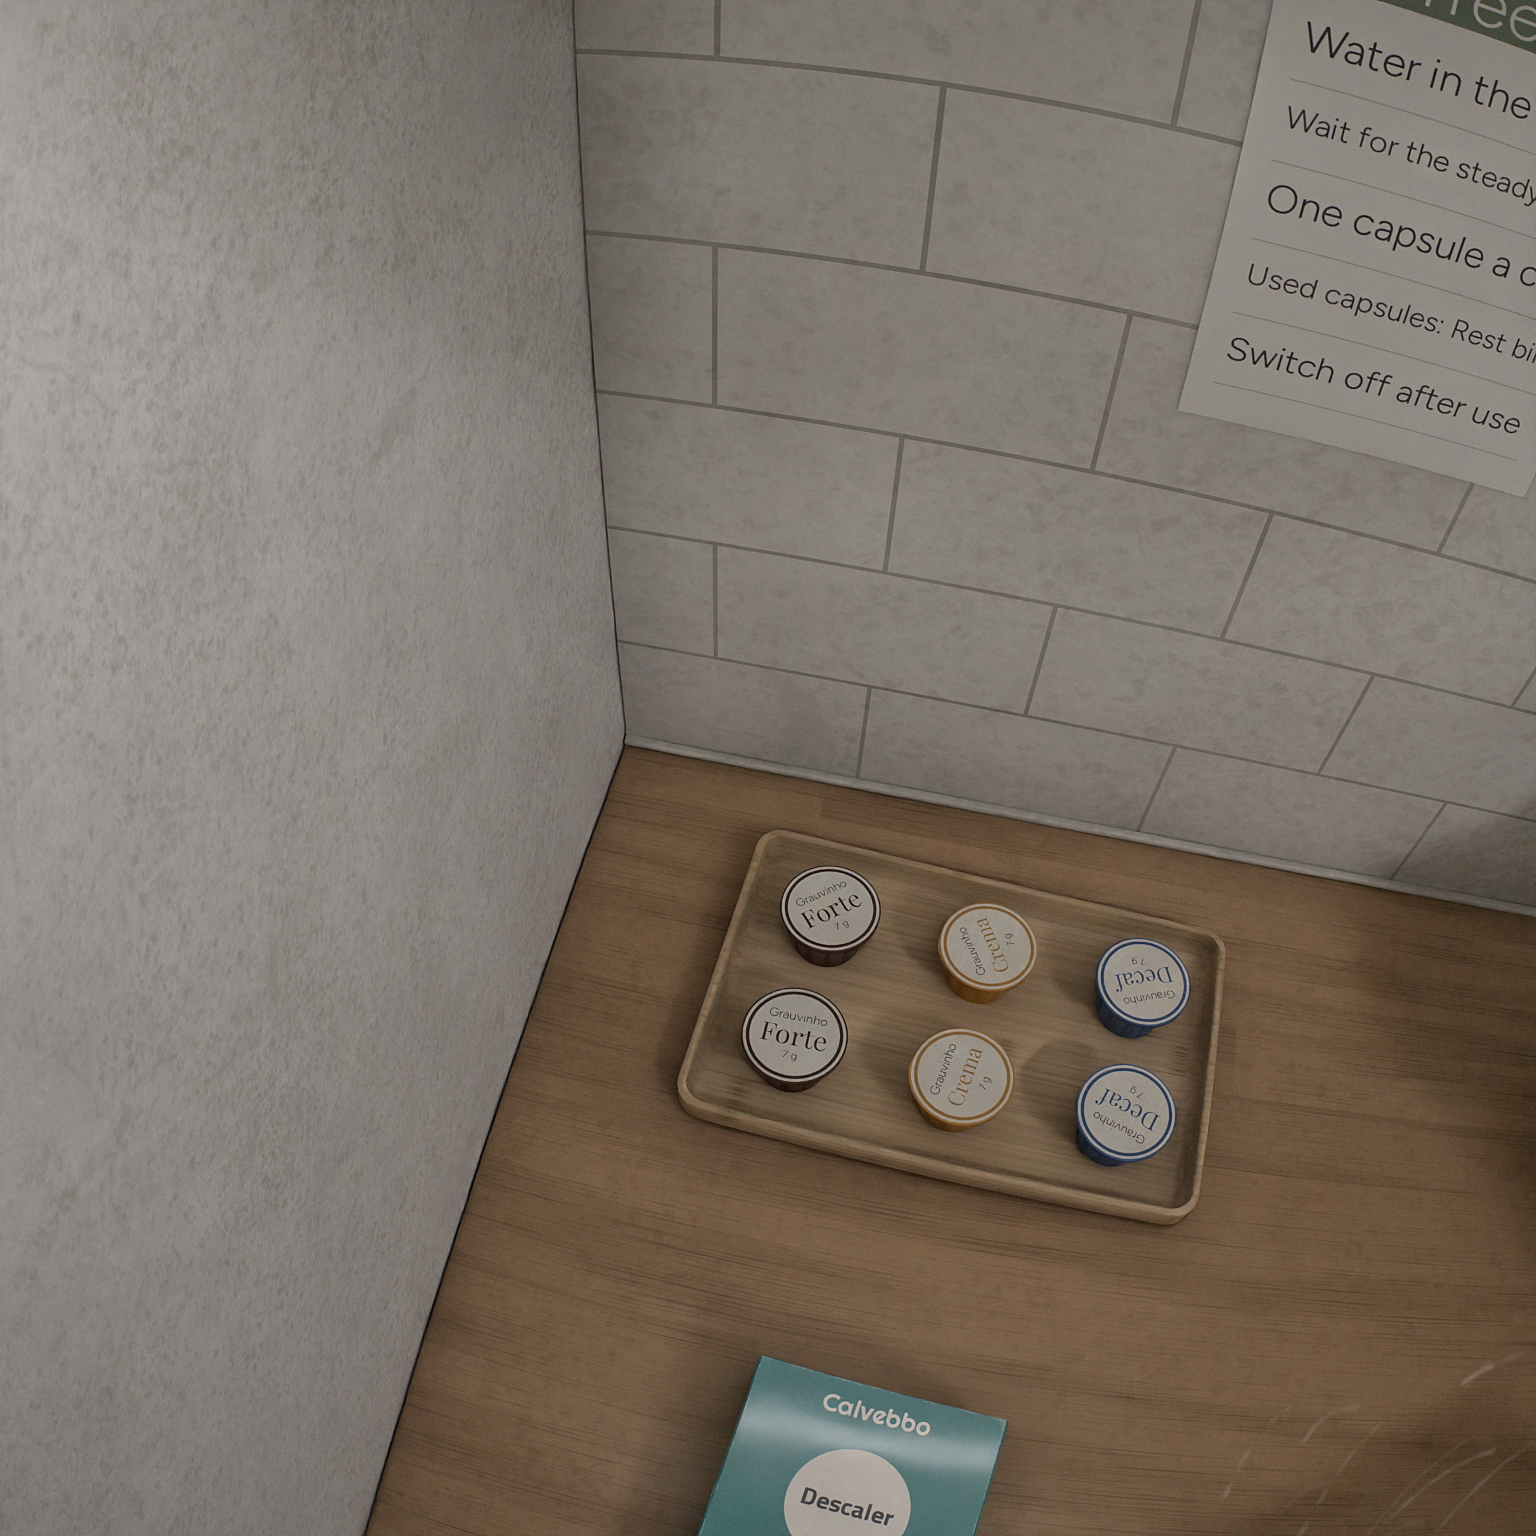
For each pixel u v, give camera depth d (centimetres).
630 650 60.7
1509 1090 54.6
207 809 25.9
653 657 60.8
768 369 46.0
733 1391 46.1
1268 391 41.4
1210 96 33.3
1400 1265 49.2
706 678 61.2
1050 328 41.9
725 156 39.0
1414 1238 50.0
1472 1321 47.2
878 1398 42.5
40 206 15.8
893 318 43.1
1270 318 39.1
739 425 48.5
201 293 21.2
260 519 25.8
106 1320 23.0
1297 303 38.3
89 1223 22.3
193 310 21.2
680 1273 49.2
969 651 55.9
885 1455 41.1
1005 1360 47.2
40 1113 20.4
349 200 25.9
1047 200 37.9
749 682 60.8
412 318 31.0
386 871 37.2
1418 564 45.8
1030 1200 51.6
